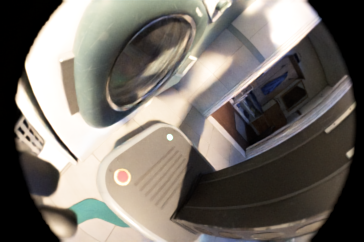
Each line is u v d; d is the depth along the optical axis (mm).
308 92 1483
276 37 491
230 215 152
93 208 248
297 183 95
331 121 83
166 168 343
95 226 204
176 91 1124
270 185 143
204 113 1156
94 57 88
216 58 813
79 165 308
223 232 137
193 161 431
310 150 109
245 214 131
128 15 75
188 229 239
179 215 249
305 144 129
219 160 944
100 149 419
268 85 1901
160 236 191
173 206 275
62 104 109
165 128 437
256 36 568
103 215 258
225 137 1250
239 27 580
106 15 56
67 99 101
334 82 727
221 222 149
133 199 224
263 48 602
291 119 1933
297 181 98
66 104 109
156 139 383
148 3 76
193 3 125
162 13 111
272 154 204
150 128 396
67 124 146
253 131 2419
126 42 117
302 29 301
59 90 89
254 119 2215
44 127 97
